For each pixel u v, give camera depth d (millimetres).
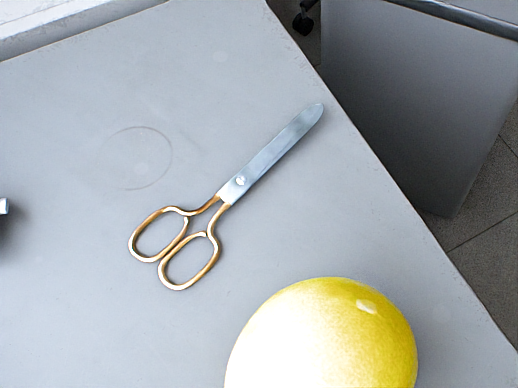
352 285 312
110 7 521
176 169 439
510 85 875
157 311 387
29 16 501
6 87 465
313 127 464
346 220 427
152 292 393
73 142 445
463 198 1233
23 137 444
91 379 365
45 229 410
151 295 392
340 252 415
